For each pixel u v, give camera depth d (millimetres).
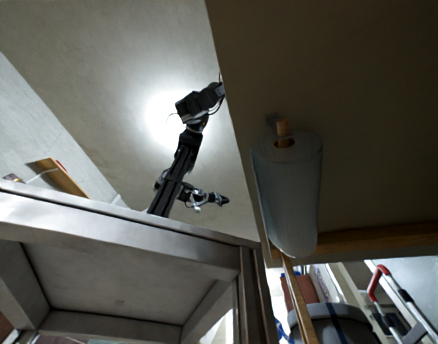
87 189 2248
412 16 318
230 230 3138
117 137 2177
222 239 263
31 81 1855
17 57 1741
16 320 356
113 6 1504
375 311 4160
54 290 371
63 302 405
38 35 1637
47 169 1819
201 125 839
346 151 466
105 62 1731
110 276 333
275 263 787
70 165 2102
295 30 330
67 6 1518
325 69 363
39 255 296
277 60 356
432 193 536
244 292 213
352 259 747
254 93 392
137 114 2007
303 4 310
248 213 2876
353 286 1881
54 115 2047
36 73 1811
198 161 2339
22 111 1768
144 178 2529
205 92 546
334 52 347
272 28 329
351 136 442
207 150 2241
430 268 800
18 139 1690
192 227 262
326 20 321
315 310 747
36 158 1792
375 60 353
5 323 1236
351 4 310
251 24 326
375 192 541
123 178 2540
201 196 939
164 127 2085
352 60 354
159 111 1980
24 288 314
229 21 325
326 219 615
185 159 772
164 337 447
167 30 1576
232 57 355
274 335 190
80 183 2175
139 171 2461
